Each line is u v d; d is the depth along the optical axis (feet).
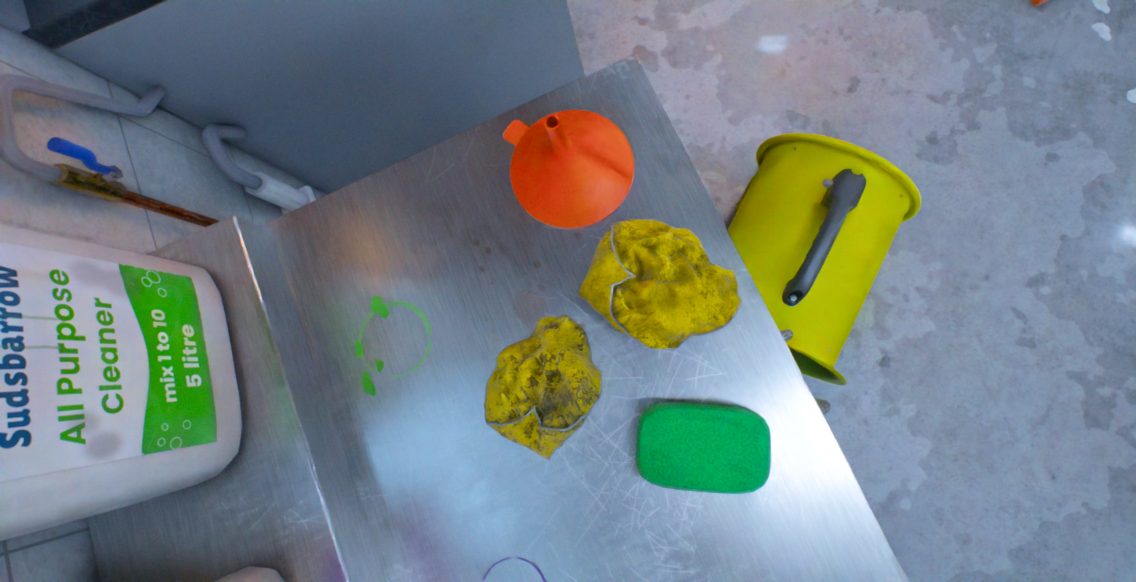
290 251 1.771
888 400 4.295
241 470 1.488
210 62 2.449
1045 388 4.215
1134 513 4.015
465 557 1.553
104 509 1.229
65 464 1.045
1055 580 3.979
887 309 4.422
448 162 1.780
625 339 1.627
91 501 1.120
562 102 1.785
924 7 4.869
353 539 1.497
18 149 1.710
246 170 3.034
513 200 1.737
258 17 2.341
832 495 1.501
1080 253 4.375
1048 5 4.774
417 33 2.811
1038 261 4.390
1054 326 4.291
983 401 4.235
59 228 1.830
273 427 1.502
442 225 1.742
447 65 3.140
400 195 1.774
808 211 3.345
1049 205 4.463
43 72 2.056
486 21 2.944
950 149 4.617
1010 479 4.120
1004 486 4.115
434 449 1.616
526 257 1.699
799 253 3.292
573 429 1.550
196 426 1.339
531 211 1.697
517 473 1.583
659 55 5.003
